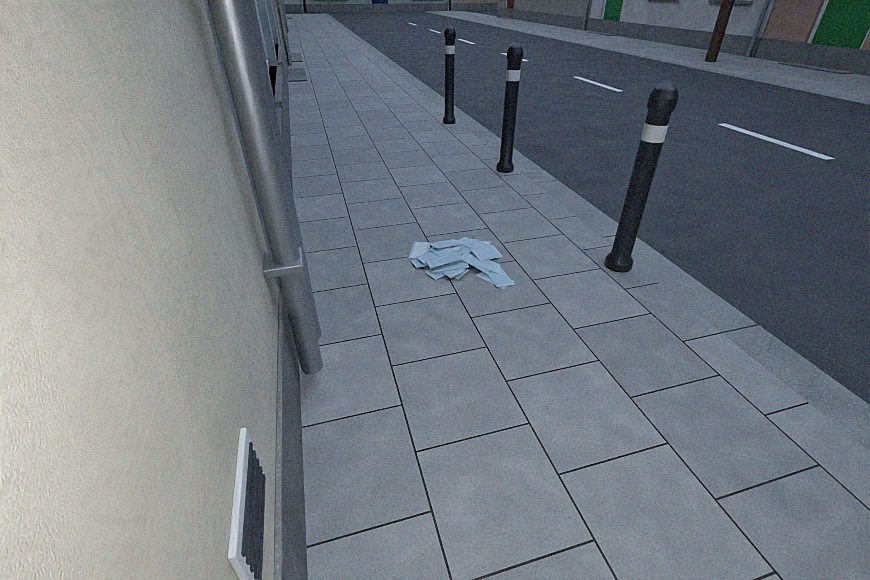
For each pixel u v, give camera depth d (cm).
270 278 143.8
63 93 37.8
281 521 90.7
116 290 41.3
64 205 35.2
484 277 223.6
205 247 73.7
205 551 52.1
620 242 221.9
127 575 35.4
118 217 44.2
